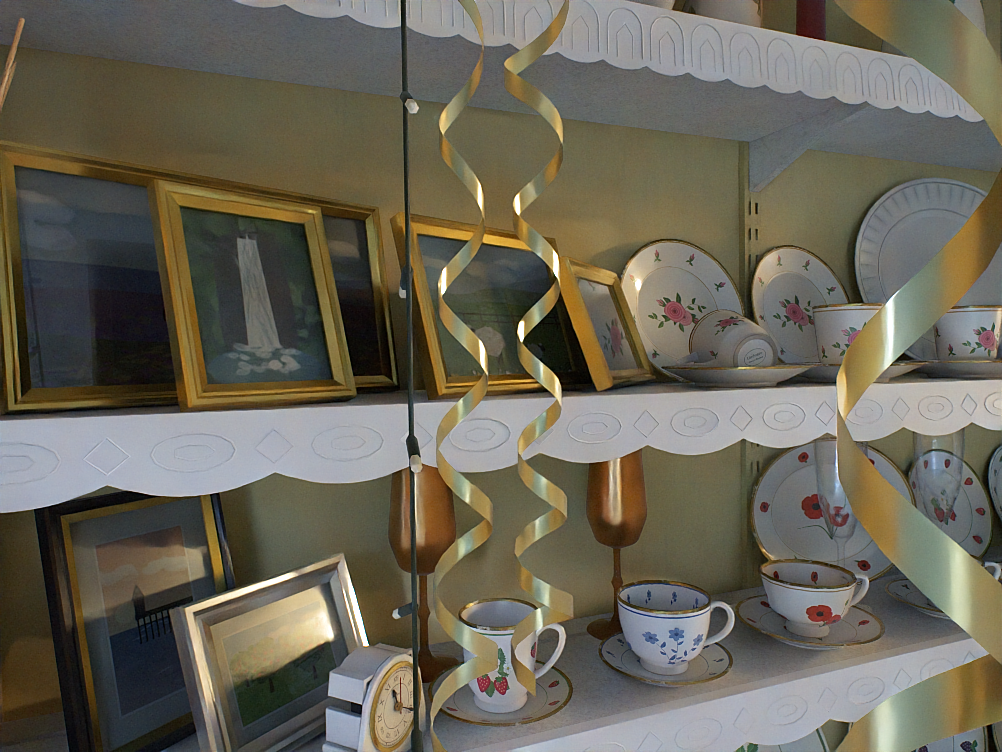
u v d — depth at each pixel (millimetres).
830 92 627
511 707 564
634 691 609
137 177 521
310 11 457
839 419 60
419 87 668
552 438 530
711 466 860
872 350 64
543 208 768
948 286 61
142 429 425
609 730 553
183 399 440
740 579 880
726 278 841
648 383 775
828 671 642
